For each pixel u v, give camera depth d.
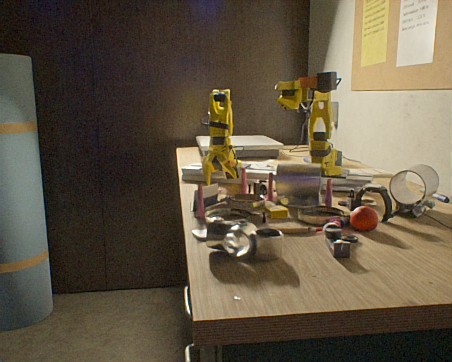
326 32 2.220
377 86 1.667
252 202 1.086
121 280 2.632
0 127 2.011
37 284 2.246
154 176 2.534
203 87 2.471
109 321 2.282
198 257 0.768
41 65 2.338
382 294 0.625
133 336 2.141
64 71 2.359
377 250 0.800
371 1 1.697
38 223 2.226
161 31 2.384
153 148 2.502
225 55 2.453
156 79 2.430
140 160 2.506
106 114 2.431
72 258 2.566
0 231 2.092
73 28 2.323
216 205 1.125
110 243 2.578
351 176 1.285
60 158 2.446
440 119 1.296
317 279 0.676
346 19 1.964
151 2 2.348
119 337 2.132
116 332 2.177
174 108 2.473
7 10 2.265
